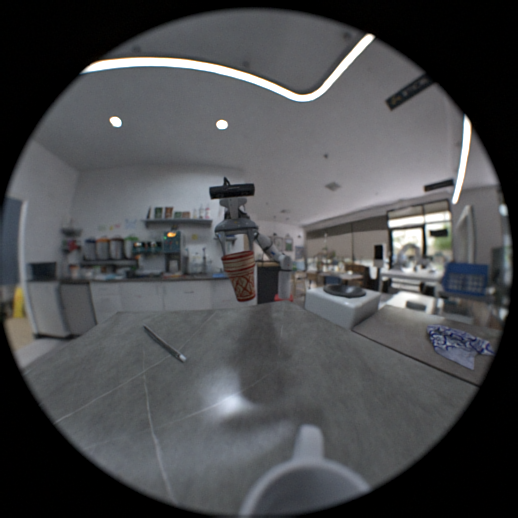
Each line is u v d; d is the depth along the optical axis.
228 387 0.173
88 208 1.192
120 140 0.885
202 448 0.068
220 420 0.110
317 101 0.723
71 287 0.780
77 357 0.121
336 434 0.076
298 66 0.396
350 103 0.638
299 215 4.910
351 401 0.116
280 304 0.619
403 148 0.884
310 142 1.345
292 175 2.272
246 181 2.573
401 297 1.888
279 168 2.073
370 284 3.314
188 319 0.433
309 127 1.090
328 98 0.659
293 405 0.134
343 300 0.455
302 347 0.286
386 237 2.871
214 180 1.986
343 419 0.093
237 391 0.166
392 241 2.742
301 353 0.263
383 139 0.908
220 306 1.513
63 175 0.728
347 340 0.280
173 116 0.847
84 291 0.863
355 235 3.957
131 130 0.823
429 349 0.146
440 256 1.511
